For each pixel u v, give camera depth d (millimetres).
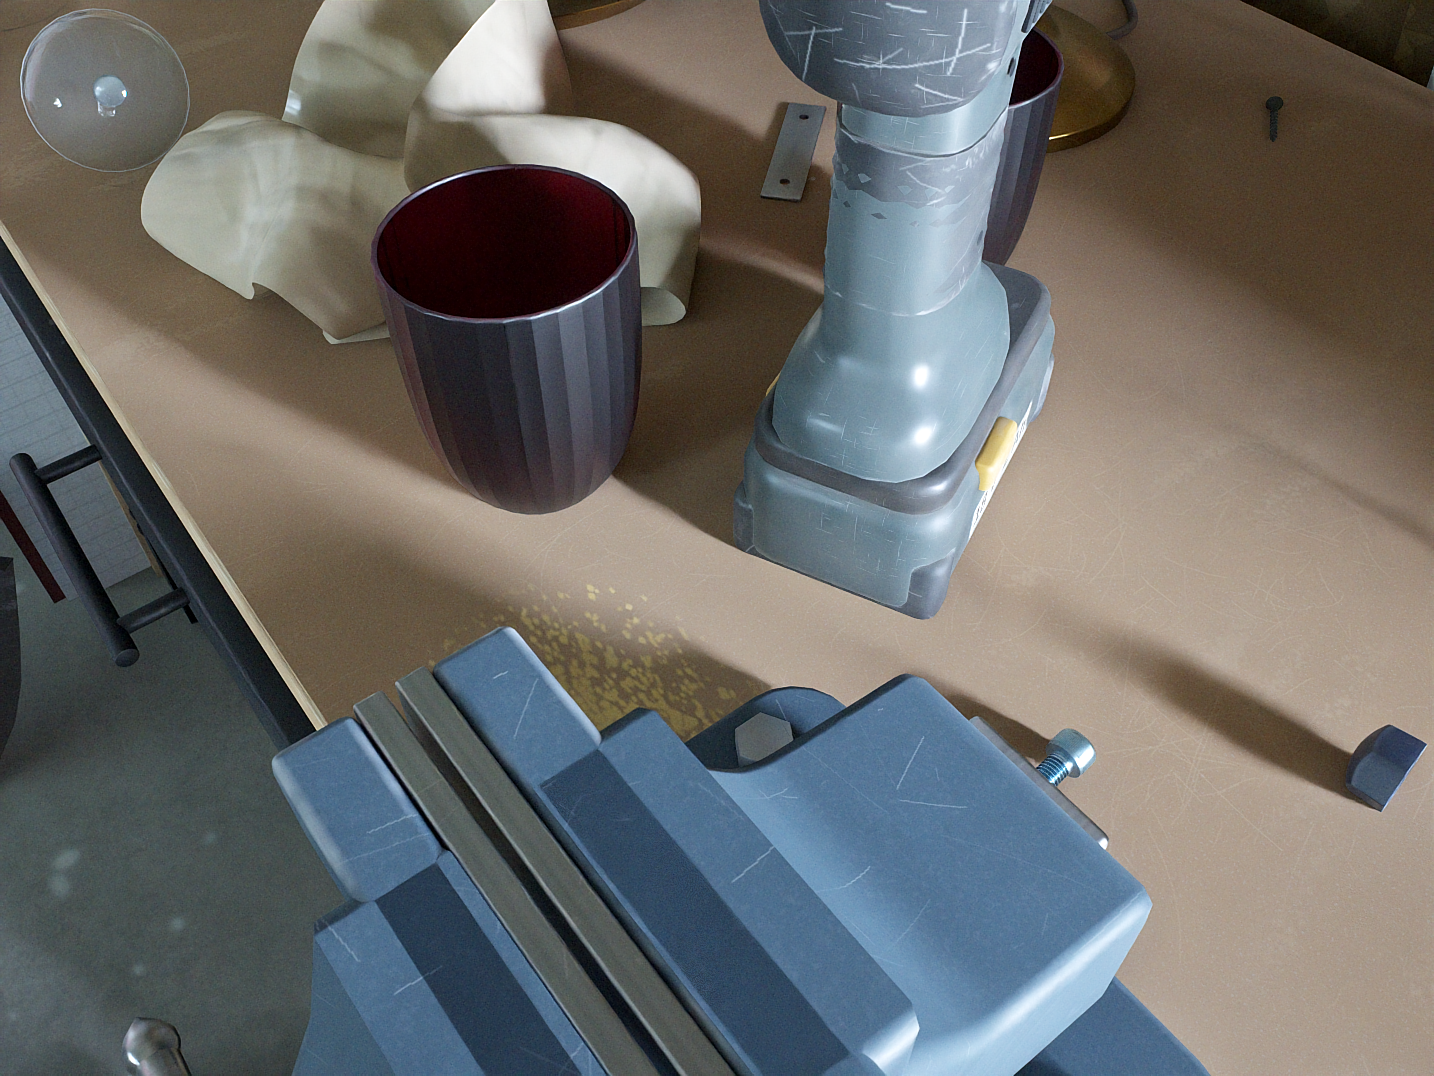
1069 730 367
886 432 360
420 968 206
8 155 596
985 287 382
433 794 227
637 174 517
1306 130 602
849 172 323
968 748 295
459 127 481
